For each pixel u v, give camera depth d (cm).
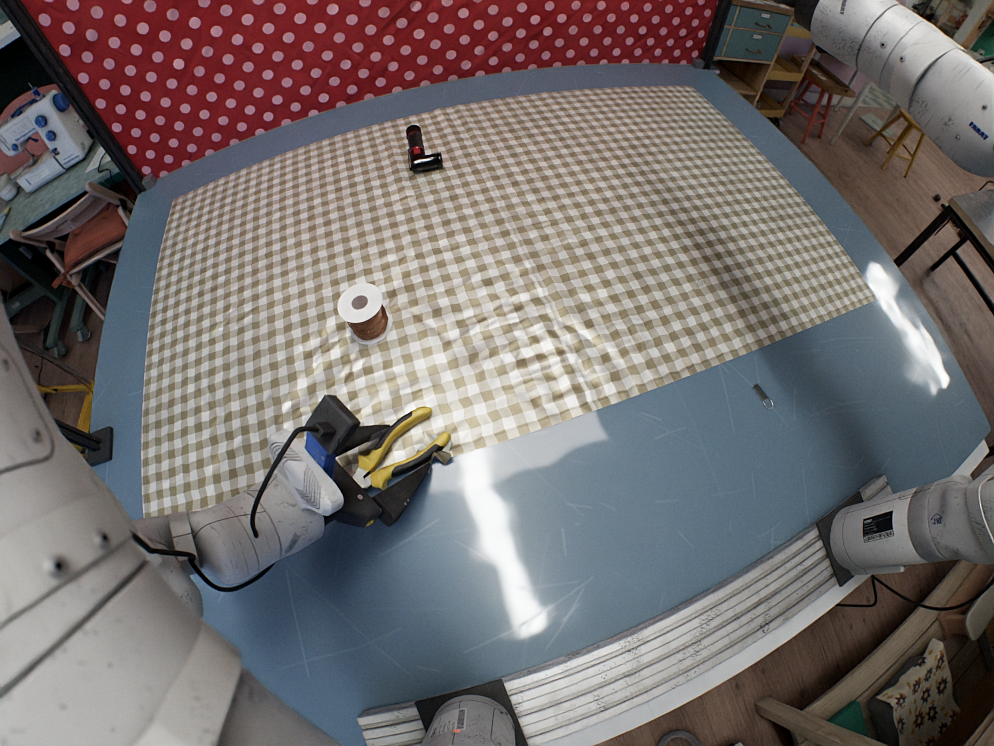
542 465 53.4
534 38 87.9
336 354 59.6
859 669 83.2
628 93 92.4
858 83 243.7
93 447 49.1
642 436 55.0
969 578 89.2
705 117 89.7
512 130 82.8
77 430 46.1
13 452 6.2
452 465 53.3
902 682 72.3
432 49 83.5
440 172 76.3
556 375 58.4
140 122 66.6
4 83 81.4
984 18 176.0
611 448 54.4
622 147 81.2
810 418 56.0
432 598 46.2
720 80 101.4
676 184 76.6
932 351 61.9
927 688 69.5
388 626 44.4
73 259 113.2
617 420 56.0
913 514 31.4
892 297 67.3
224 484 50.8
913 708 67.7
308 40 70.3
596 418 56.1
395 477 52.4
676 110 90.0
